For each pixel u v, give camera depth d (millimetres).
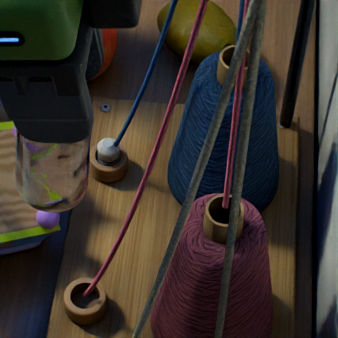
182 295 683
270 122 757
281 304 776
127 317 766
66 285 782
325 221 797
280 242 810
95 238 808
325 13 946
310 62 954
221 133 745
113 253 700
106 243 806
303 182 869
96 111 888
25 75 409
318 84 949
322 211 823
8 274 807
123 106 892
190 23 903
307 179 871
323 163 848
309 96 928
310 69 948
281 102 923
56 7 379
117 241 688
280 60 954
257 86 735
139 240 808
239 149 374
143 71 942
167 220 820
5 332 776
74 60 403
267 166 789
